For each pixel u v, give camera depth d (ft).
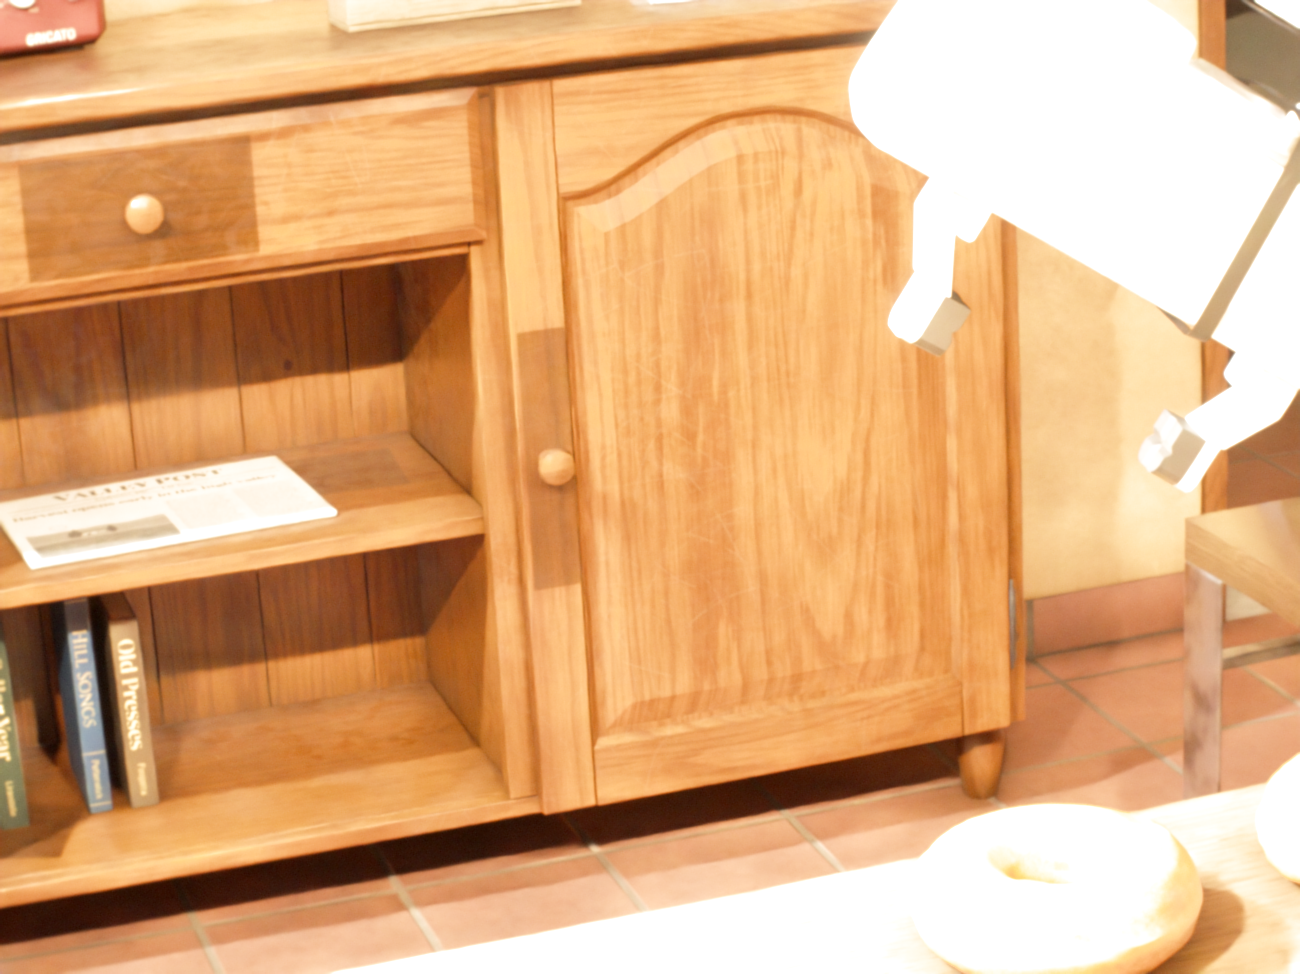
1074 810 3.518
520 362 8.829
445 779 9.452
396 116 8.507
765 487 9.204
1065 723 10.537
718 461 9.128
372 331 9.874
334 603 10.081
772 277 9.027
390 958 9.061
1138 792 9.938
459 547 9.549
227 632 9.981
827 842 9.707
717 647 9.294
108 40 8.937
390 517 9.129
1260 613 11.453
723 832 9.824
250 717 10.023
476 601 9.440
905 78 2.783
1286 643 8.253
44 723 9.850
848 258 9.094
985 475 9.442
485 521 9.046
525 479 8.931
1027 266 10.714
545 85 8.629
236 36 8.844
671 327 8.962
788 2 8.875
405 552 10.118
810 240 9.037
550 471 8.844
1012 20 2.775
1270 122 2.815
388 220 8.581
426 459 9.673
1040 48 2.809
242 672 10.036
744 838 9.771
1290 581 7.593
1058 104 2.823
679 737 9.330
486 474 8.965
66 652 9.241
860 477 9.302
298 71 8.309
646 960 3.477
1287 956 3.388
